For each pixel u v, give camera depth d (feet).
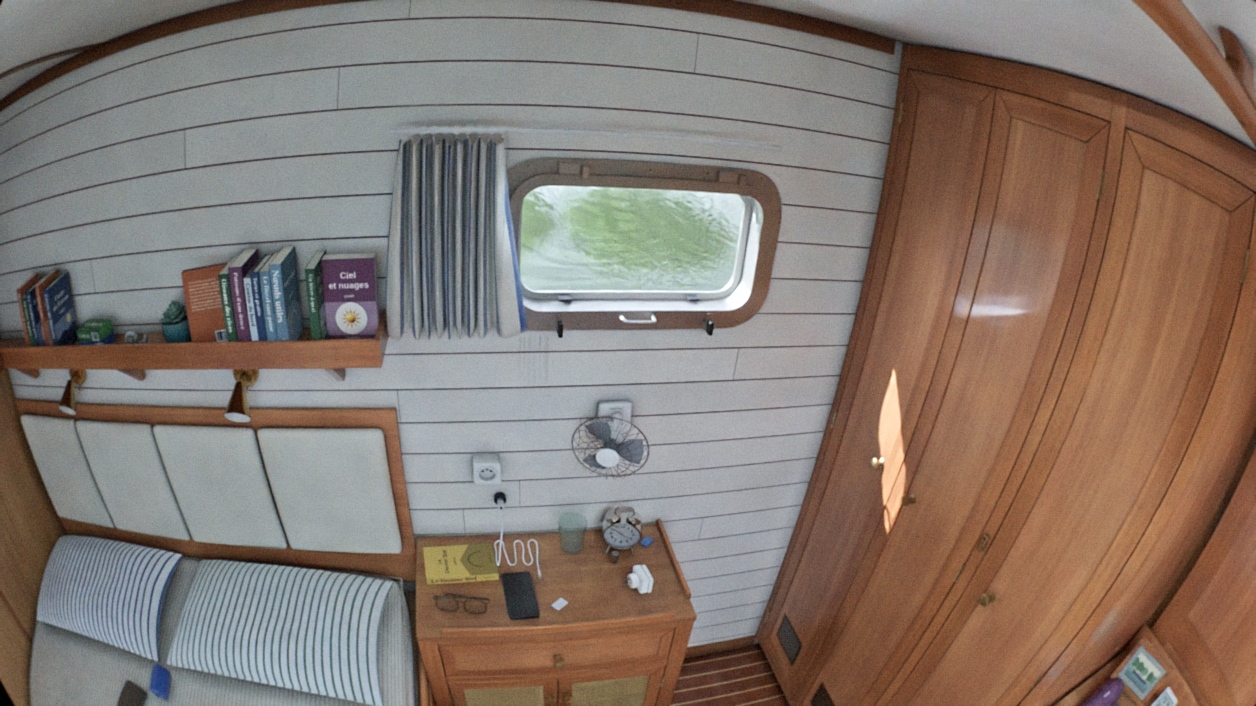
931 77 3.831
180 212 3.393
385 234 3.910
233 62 3.076
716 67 3.923
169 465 4.007
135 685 2.846
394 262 3.695
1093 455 2.635
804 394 5.321
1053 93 2.734
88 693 2.438
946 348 3.953
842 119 4.283
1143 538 2.161
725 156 4.226
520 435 4.836
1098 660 2.935
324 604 4.049
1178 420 2.022
